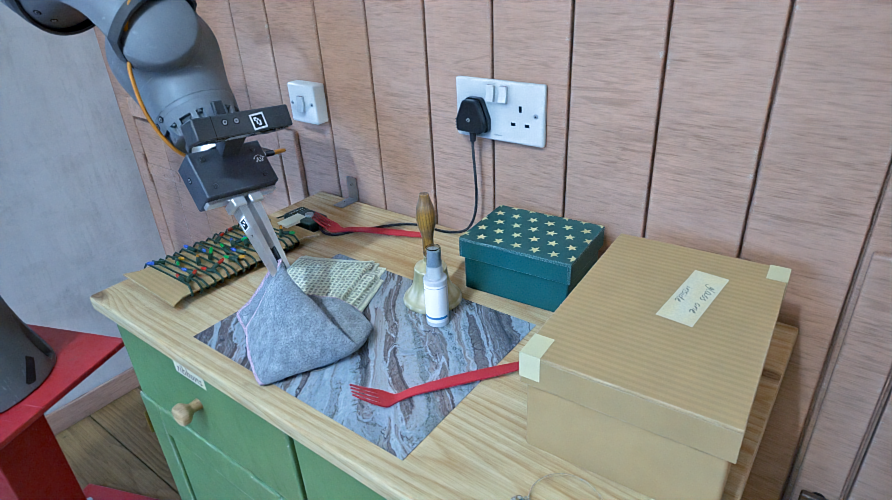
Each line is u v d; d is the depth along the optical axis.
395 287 0.845
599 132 0.779
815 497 0.779
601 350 0.518
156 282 0.859
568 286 0.743
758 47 0.629
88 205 1.605
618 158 0.778
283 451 0.691
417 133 0.976
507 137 0.859
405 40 0.912
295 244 0.971
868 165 0.612
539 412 0.547
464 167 0.946
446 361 0.693
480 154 0.916
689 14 0.656
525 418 0.607
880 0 0.552
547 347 0.524
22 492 1.013
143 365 0.887
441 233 0.994
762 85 0.641
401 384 0.661
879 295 0.642
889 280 0.631
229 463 0.830
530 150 0.856
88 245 1.631
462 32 0.844
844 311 0.697
